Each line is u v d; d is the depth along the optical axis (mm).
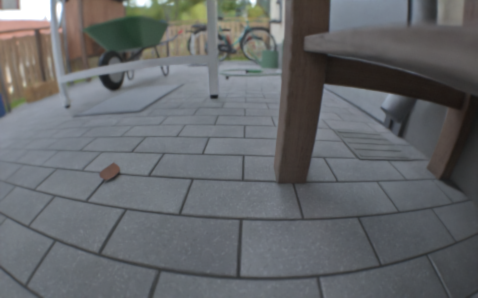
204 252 245
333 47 158
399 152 475
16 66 1481
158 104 916
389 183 359
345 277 199
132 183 373
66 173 395
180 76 1905
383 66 262
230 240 263
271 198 340
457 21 243
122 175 397
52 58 2108
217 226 286
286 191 356
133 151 494
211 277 214
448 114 311
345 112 817
